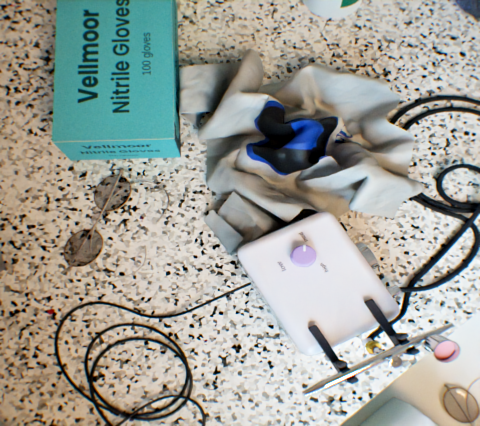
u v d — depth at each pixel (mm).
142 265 626
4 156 663
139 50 623
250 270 568
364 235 645
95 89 611
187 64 694
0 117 675
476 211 637
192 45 700
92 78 614
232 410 598
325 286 561
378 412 692
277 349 613
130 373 606
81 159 659
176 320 620
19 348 611
